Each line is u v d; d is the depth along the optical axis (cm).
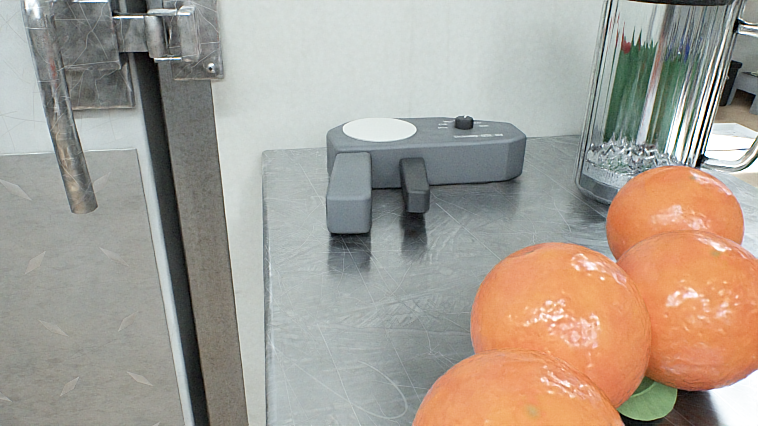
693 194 33.9
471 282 38.9
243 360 75.2
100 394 73.3
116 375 72.5
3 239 62.5
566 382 19.2
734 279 25.7
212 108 60.7
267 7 57.4
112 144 60.4
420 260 41.3
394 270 40.1
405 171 48.1
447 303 36.7
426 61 62.5
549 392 18.7
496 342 24.5
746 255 26.9
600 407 19.1
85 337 69.4
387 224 46.2
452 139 52.0
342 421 27.9
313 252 42.1
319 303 36.5
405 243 43.5
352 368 31.2
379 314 35.5
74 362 70.6
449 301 36.9
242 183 64.8
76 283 66.2
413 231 45.2
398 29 60.6
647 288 27.0
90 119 59.0
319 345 32.8
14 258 63.6
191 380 78.4
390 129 53.9
